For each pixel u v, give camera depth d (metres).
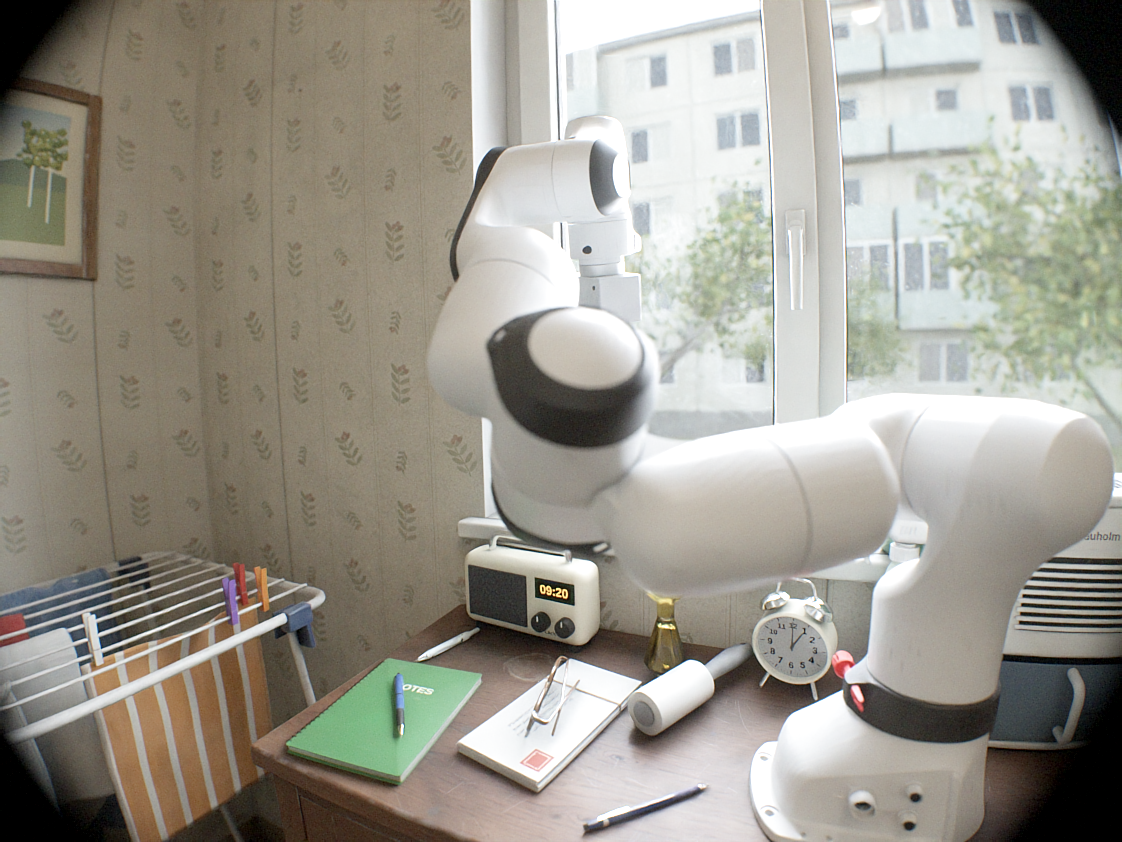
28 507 0.930
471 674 0.722
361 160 1.018
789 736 0.491
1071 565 0.462
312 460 1.132
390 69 0.975
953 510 0.377
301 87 1.071
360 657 1.126
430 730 0.601
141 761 0.707
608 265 0.741
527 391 0.316
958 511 0.373
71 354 1.007
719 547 0.328
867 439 0.369
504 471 0.384
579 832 0.463
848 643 0.737
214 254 1.219
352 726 0.606
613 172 0.619
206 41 1.197
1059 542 0.327
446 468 0.993
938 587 0.395
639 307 0.741
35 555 0.937
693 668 0.651
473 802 0.503
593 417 0.311
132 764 0.694
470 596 0.873
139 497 1.141
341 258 1.056
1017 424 0.346
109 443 1.082
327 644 1.165
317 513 1.139
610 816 0.470
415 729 0.603
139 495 1.141
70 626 0.894
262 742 0.585
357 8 0.998
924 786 0.397
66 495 0.999
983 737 0.403
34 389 0.943
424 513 1.022
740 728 0.604
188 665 0.675
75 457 1.017
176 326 1.219
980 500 0.357
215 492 1.284
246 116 1.146
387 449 1.046
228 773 0.842
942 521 0.388
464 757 0.571
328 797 0.529
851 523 0.346
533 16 0.955
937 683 0.402
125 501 1.112
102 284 1.059
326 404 1.102
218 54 1.179
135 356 1.132
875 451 0.362
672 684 0.620
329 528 1.128
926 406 0.427
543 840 0.455
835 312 0.820
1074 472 0.311
